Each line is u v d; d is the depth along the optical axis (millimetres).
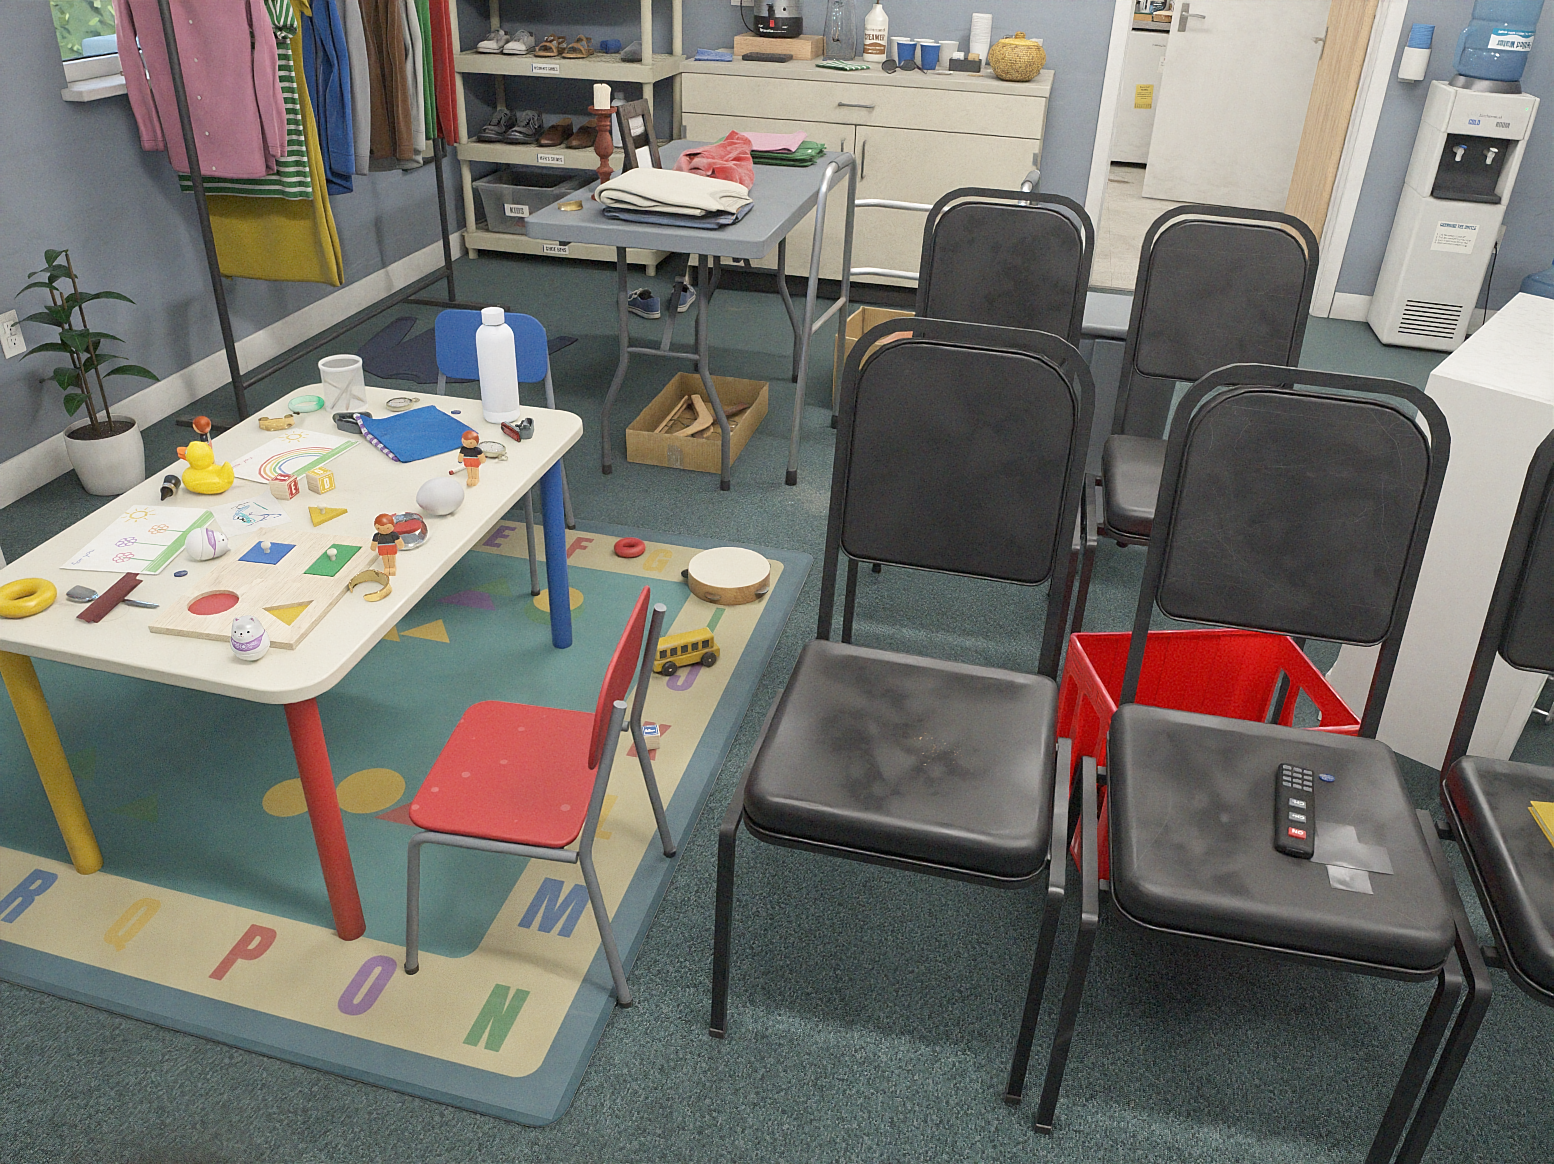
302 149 3180
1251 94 6407
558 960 1777
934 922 1879
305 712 1571
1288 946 1318
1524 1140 1550
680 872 1958
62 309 2852
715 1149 1518
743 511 3122
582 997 1718
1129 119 7520
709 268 4905
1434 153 4187
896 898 1923
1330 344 4566
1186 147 6643
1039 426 1616
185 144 3033
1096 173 4823
